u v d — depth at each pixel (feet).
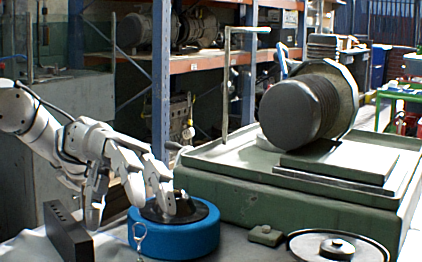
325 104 2.596
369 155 2.581
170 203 2.022
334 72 2.933
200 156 2.963
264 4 12.538
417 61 14.434
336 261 1.647
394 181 2.349
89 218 2.166
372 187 2.274
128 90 12.251
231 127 15.087
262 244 2.434
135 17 9.549
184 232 2.187
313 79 2.674
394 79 36.584
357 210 2.240
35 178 7.259
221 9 15.895
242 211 2.581
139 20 9.566
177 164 3.036
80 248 1.961
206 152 3.040
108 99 8.511
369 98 27.509
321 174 2.438
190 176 2.730
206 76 15.589
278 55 3.261
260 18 17.099
